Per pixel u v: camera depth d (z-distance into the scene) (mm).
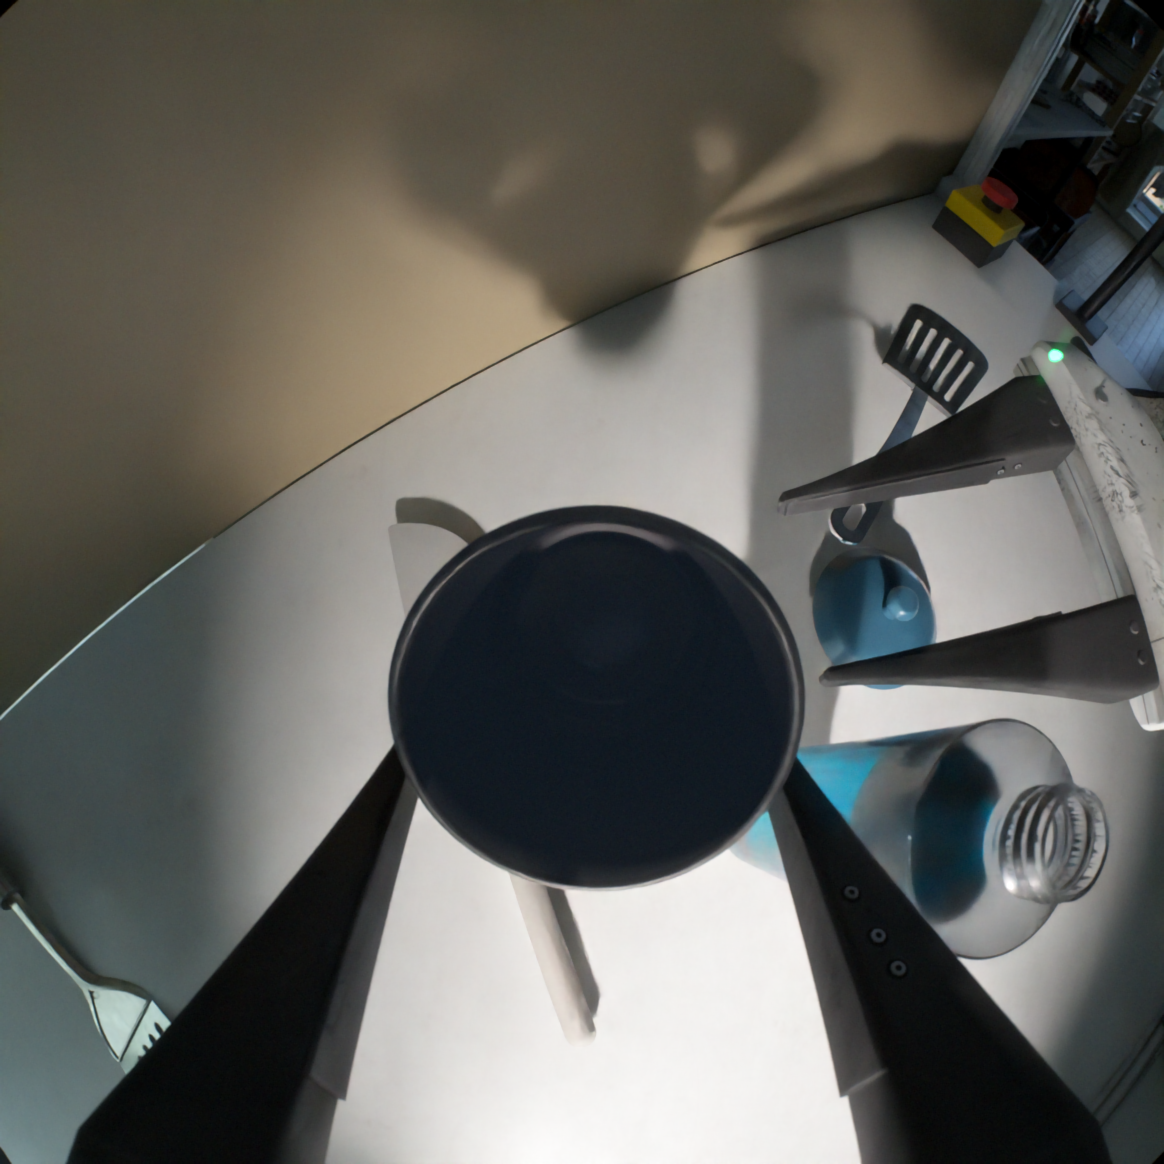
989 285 411
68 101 82
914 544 317
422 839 259
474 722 146
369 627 292
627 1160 202
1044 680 133
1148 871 244
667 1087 219
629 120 228
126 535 252
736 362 355
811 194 367
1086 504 150
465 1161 200
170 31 86
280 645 287
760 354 359
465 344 316
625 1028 230
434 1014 230
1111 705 284
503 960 241
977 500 329
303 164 163
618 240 310
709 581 160
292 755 269
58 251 121
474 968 239
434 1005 231
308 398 273
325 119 151
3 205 92
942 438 164
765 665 118
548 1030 229
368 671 285
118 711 270
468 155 203
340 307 237
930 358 367
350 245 211
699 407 342
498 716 160
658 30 181
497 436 331
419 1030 226
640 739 172
